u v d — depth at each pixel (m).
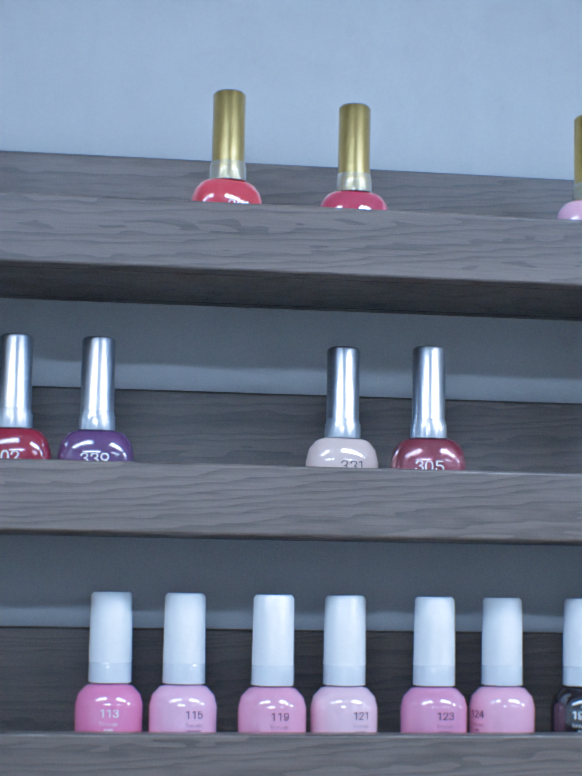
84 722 0.708
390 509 0.704
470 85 0.835
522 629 0.809
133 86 0.810
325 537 0.703
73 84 0.806
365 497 0.703
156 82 0.812
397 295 0.761
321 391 0.807
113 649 0.715
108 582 0.783
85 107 0.805
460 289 0.742
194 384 0.799
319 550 0.799
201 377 0.800
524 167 0.835
